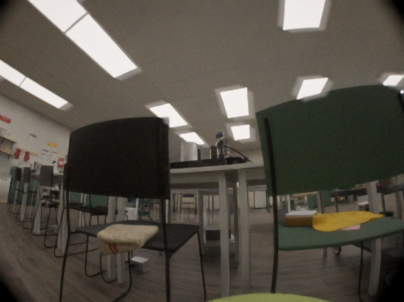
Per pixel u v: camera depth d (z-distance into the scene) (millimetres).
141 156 381
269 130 357
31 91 2553
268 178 347
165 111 3931
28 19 1153
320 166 277
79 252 1004
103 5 1371
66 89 2767
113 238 347
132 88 3018
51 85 2551
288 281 687
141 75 2684
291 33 1793
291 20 1589
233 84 2990
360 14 1182
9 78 1982
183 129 5029
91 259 954
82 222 1770
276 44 2018
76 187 406
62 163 4127
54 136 3965
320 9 1333
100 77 2605
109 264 764
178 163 918
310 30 1678
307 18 1506
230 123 4650
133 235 364
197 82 2943
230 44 2097
